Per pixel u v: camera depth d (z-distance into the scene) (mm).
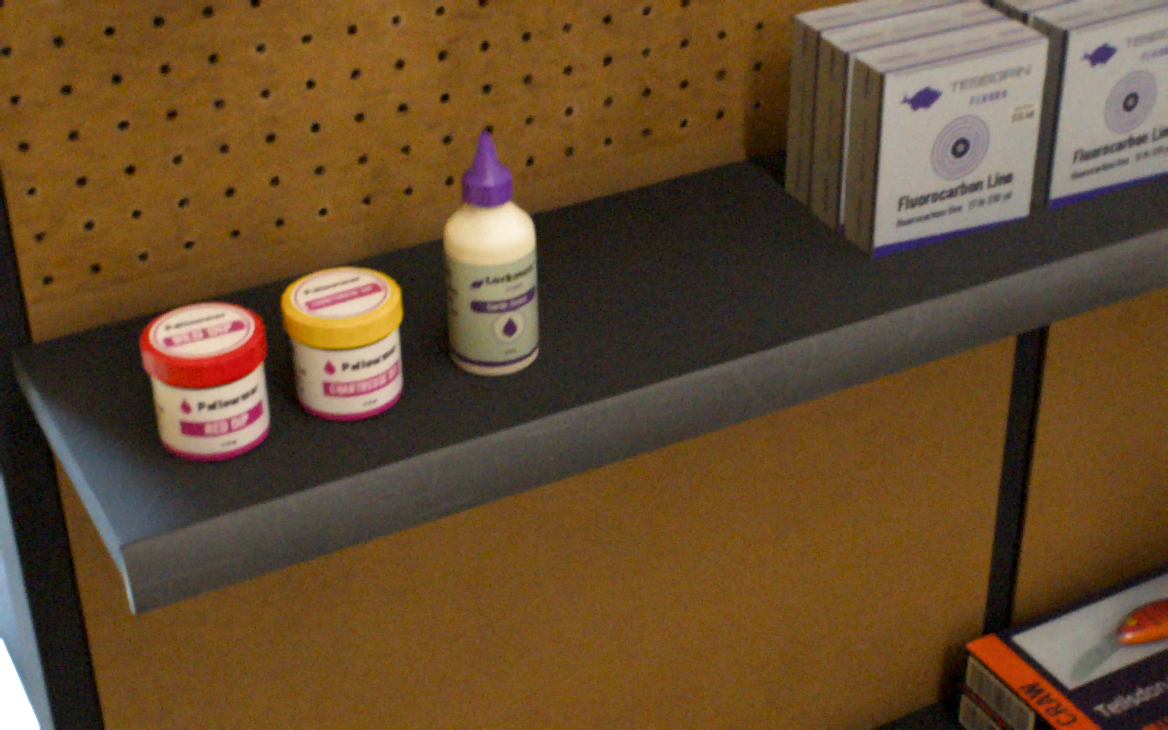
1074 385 1463
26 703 2080
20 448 1073
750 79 1187
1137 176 1172
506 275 975
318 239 1095
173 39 1000
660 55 1147
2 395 1053
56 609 1133
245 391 931
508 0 1082
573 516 1283
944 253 1106
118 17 981
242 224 1068
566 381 999
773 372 1023
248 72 1028
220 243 1067
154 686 1185
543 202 1156
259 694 1226
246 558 914
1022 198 1132
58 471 1084
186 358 913
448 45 1077
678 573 1355
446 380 1002
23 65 969
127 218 1034
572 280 1087
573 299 1069
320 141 1067
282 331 1045
